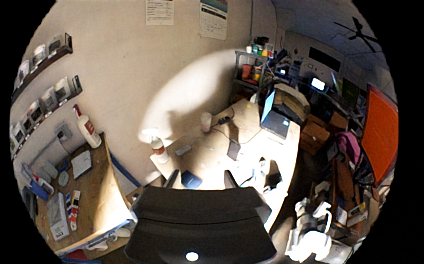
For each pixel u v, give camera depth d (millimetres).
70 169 297
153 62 633
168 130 1060
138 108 723
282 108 1475
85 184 276
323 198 685
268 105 877
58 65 150
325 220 309
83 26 154
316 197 685
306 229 151
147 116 814
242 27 1045
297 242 138
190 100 1092
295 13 1133
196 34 728
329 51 1759
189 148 682
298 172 1233
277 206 395
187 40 711
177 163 611
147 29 461
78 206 183
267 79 1292
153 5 362
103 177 333
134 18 353
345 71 1528
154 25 472
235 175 557
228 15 793
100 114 511
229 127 867
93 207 217
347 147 740
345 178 391
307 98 3339
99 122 523
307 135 1422
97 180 313
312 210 219
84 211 183
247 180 530
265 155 654
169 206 61
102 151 440
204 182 528
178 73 833
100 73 404
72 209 151
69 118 331
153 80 708
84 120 353
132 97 648
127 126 711
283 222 750
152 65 640
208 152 679
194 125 1340
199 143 734
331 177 991
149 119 841
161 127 976
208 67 1039
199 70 977
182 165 602
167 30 555
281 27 1814
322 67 2429
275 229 711
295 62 2915
